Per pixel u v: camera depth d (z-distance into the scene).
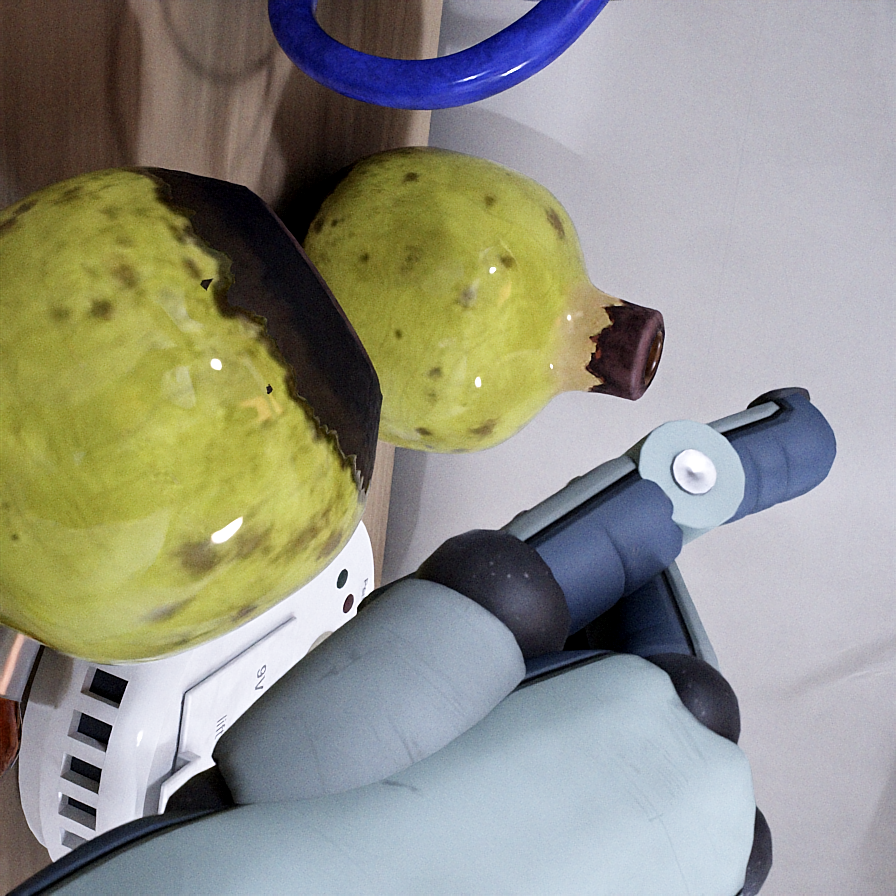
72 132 0.282
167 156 0.317
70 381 0.203
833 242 0.433
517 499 0.527
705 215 0.448
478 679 0.130
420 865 0.116
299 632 0.378
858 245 0.430
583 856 0.121
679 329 0.468
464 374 0.347
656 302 0.468
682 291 0.462
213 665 0.332
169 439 0.206
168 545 0.211
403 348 0.346
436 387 0.349
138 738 0.315
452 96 0.282
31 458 0.203
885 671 0.486
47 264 0.209
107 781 0.317
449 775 0.122
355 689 0.127
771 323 0.453
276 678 0.365
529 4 0.446
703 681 0.136
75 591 0.211
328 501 0.227
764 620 0.500
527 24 0.278
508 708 0.130
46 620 0.217
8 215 0.223
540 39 0.277
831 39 0.409
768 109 0.425
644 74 0.438
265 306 0.216
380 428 0.370
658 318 0.361
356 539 0.398
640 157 0.450
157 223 0.215
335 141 0.395
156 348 0.205
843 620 0.485
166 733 0.319
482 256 0.342
